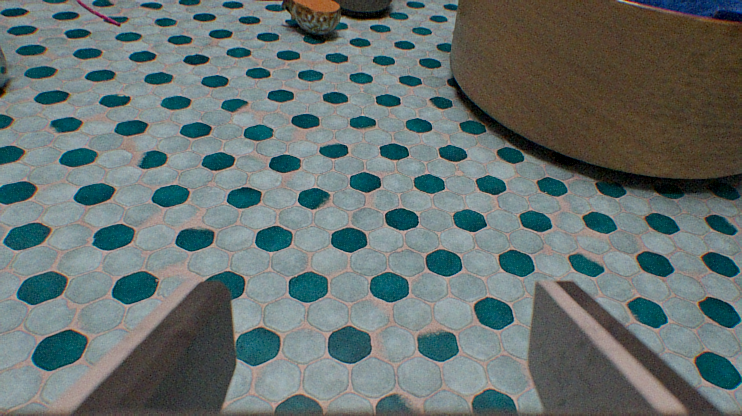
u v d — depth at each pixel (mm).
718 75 330
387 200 360
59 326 263
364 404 248
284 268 306
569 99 371
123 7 549
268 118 421
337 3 581
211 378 93
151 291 284
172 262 301
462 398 255
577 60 354
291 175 370
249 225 329
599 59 345
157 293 284
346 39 546
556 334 94
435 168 393
